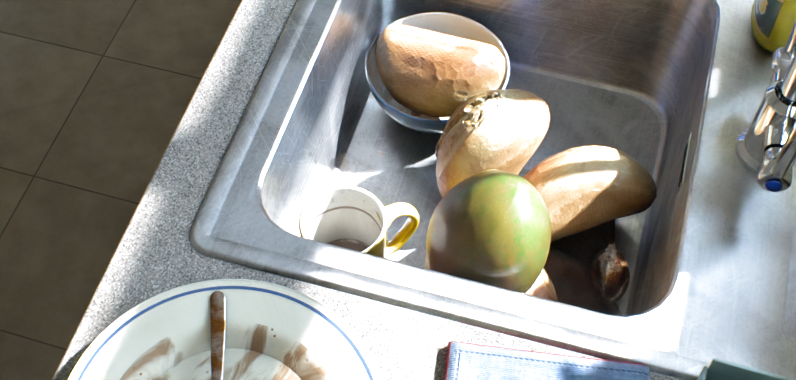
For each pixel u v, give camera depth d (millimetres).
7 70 2188
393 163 1173
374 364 821
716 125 993
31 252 1955
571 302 1085
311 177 1093
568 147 1190
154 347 830
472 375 844
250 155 963
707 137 985
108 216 2002
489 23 1218
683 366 858
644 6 1141
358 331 873
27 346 1852
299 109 1013
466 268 907
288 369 837
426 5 1223
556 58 1230
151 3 2296
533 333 872
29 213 2001
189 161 961
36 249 1959
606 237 1128
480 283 899
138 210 931
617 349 865
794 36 944
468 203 904
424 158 1178
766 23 1019
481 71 1083
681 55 1158
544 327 875
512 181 896
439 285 895
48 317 1884
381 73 1144
